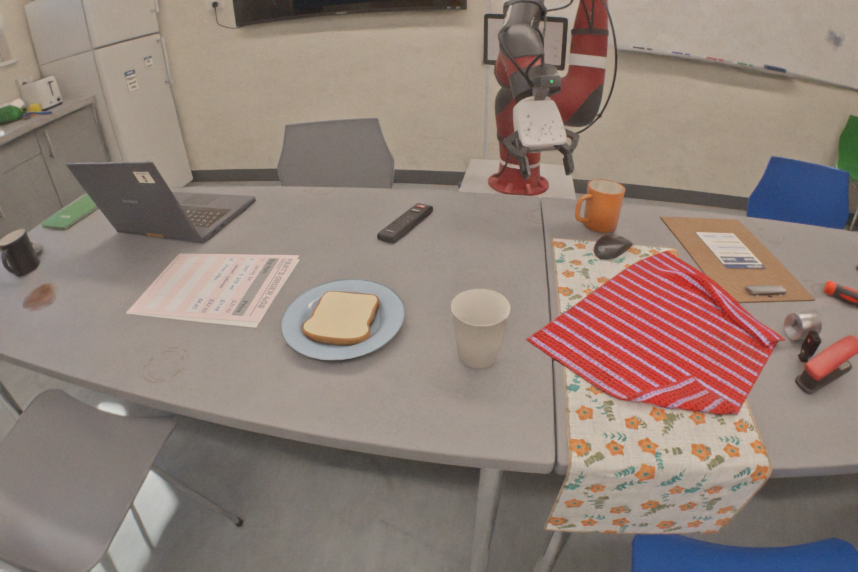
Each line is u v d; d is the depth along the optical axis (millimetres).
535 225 980
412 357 662
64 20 2004
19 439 791
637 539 638
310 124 1505
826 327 660
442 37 2435
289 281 831
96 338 701
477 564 843
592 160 2703
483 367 636
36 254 975
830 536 938
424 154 2885
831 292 725
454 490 1230
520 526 1126
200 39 2622
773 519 1028
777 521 1020
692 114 2399
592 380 604
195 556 1037
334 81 2689
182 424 1417
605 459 498
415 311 749
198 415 587
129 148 2516
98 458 793
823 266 822
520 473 1265
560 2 2192
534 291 784
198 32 2594
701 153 2521
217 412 576
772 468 459
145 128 2632
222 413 575
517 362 646
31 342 688
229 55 2669
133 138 2537
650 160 2623
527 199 1090
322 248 925
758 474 461
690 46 2167
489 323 660
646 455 496
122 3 2186
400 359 659
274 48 2609
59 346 681
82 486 736
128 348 680
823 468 447
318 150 1549
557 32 1169
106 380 618
